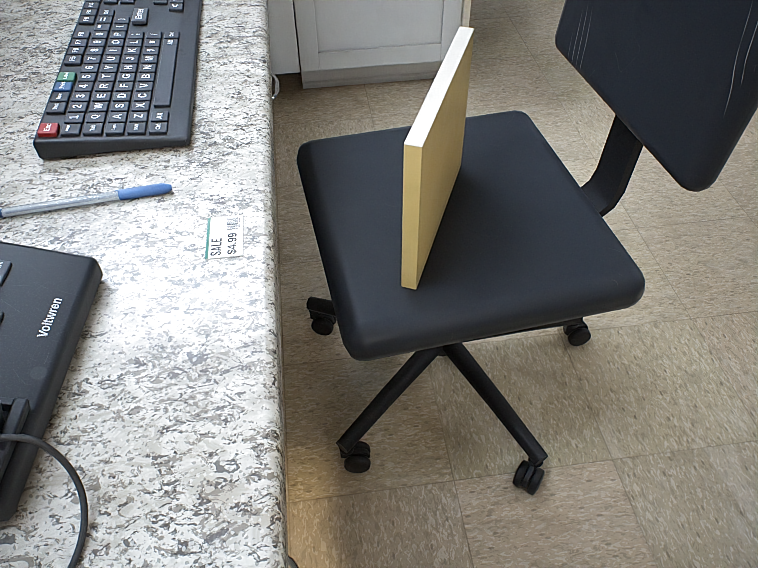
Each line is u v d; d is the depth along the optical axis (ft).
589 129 6.432
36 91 2.279
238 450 1.316
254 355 1.480
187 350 1.492
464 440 4.091
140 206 1.845
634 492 3.845
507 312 2.897
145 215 1.818
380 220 3.271
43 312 1.455
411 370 4.006
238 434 1.341
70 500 1.247
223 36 2.549
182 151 2.026
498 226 3.231
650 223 5.471
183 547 1.183
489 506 3.795
